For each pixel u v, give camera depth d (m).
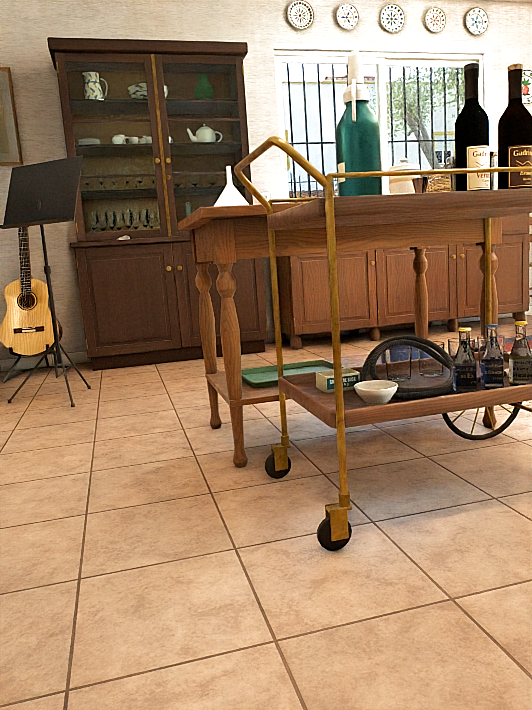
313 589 1.133
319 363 2.243
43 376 3.675
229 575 1.205
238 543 1.338
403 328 4.713
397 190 1.838
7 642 1.035
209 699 0.867
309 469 1.768
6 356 3.976
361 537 1.326
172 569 1.244
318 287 3.974
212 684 0.898
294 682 0.890
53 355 4.044
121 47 3.522
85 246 3.568
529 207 1.339
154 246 3.692
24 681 0.933
